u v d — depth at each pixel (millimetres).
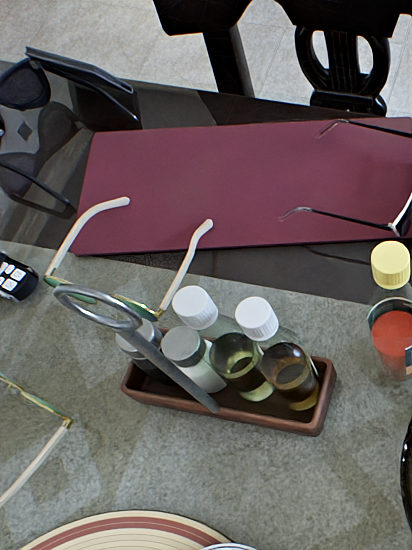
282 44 1758
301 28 697
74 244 592
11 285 559
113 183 621
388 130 604
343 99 771
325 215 602
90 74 624
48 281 536
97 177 625
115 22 1804
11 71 617
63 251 557
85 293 292
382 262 365
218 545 463
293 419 516
